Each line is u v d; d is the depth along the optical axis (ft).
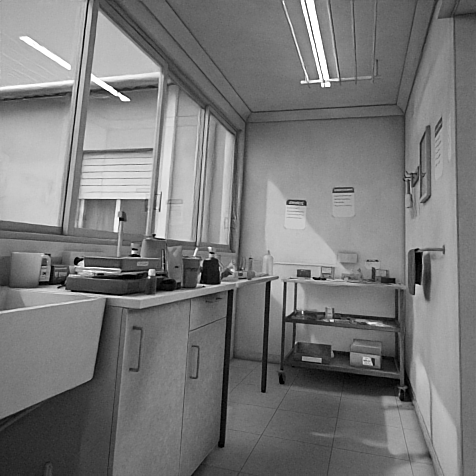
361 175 12.152
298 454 6.520
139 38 7.393
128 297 3.908
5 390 2.771
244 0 7.392
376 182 12.003
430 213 7.112
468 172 4.993
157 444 4.427
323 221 12.270
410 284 7.373
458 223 4.961
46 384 3.133
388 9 7.461
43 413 3.913
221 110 11.387
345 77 10.327
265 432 7.276
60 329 3.241
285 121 13.062
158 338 4.417
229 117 11.938
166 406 4.618
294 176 12.719
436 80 6.661
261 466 6.095
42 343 3.066
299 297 12.145
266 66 9.927
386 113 12.149
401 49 8.842
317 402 8.917
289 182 12.736
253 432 7.253
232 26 8.254
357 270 10.970
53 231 5.560
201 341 5.587
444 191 5.868
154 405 4.352
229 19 8.012
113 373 3.769
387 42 8.586
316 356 10.332
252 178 13.096
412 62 9.164
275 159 12.972
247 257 12.766
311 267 12.174
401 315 9.517
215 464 6.091
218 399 6.272
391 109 12.059
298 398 9.114
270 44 8.888
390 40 8.503
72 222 5.768
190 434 5.271
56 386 3.239
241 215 13.020
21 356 2.883
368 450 6.771
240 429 7.353
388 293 11.478
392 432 7.532
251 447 6.683
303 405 8.696
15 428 3.975
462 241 4.902
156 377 4.386
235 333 12.527
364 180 12.107
